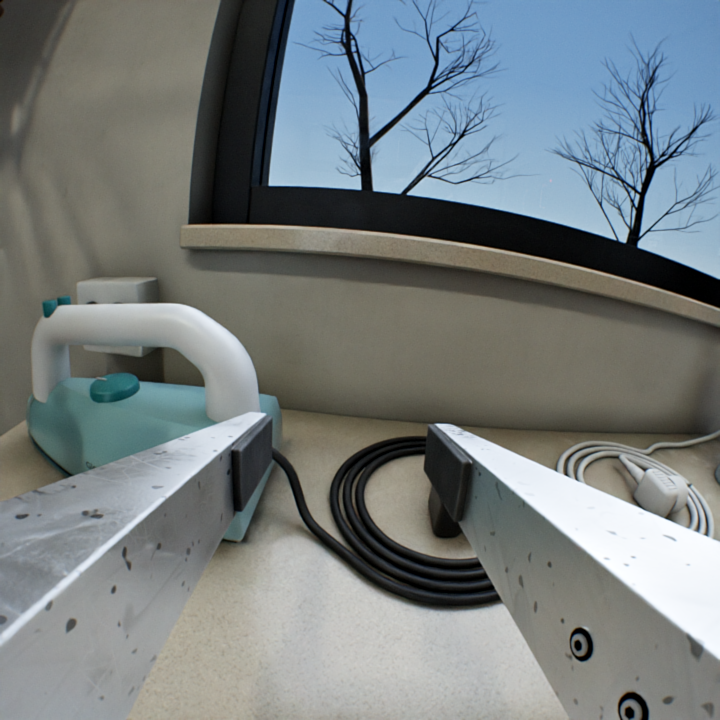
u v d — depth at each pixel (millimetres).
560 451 342
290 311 351
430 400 381
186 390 237
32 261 329
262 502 241
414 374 371
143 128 280
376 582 180
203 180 330
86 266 334
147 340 192
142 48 241
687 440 369
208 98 287
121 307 191
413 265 332
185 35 240
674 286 373
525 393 376
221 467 58
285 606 161
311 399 385
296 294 345
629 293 311
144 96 265
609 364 360
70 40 219
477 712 105
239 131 332
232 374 197
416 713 107
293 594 170
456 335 355
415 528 232
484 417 387
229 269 337
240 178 352
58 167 287
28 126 260
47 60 225
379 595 176
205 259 333
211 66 268
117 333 188
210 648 126
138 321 187
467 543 219
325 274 337
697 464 309
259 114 329
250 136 335
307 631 148
